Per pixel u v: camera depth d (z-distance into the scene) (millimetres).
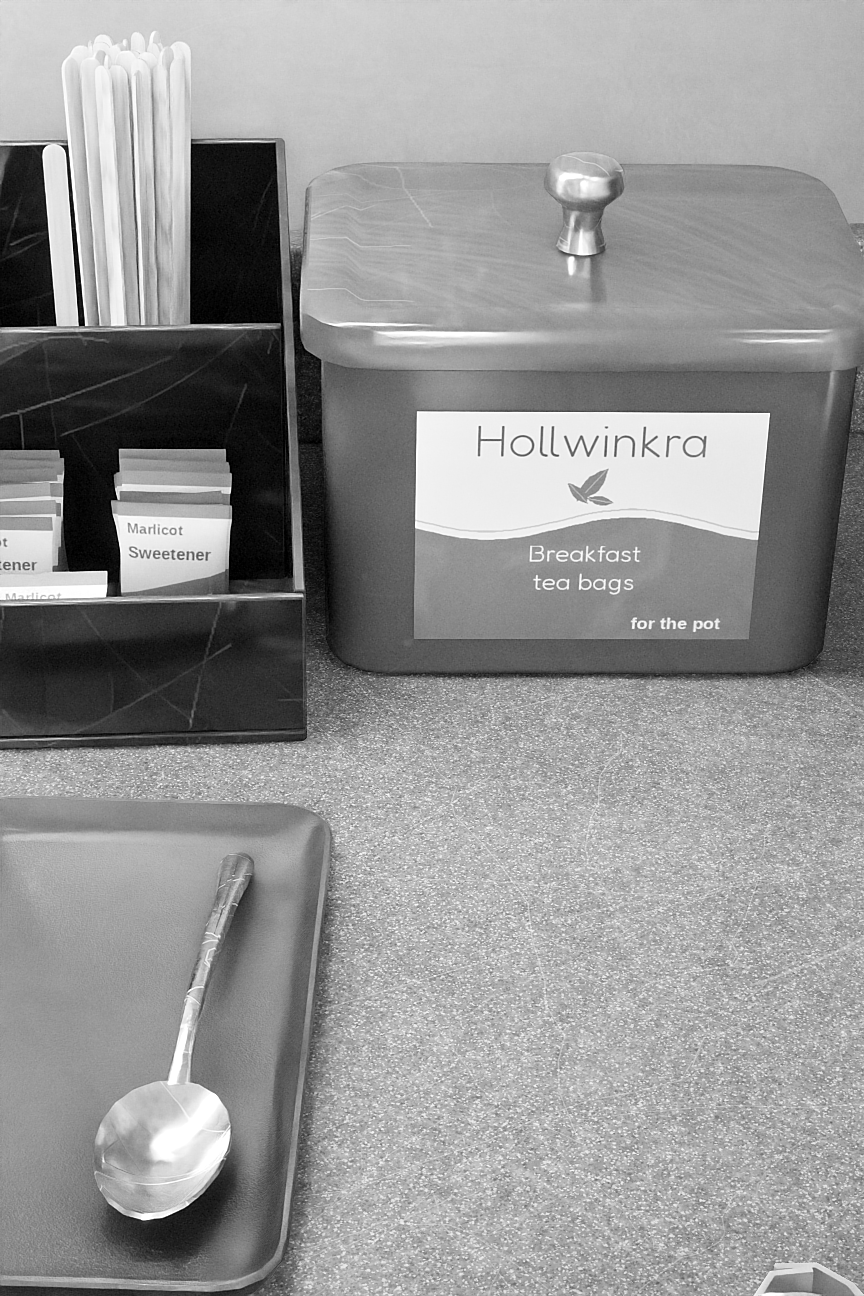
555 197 694
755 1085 564
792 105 812
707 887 628
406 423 671
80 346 709
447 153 811
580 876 631
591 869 634
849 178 826
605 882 629
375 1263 514
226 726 678
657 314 660
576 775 671
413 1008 585
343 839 644
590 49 798
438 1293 507
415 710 698
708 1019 584
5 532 685
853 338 659
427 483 680
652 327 654
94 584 692
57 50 784
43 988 584
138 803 637
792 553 695
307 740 684
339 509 689
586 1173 538
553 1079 564
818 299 678
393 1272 512
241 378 718
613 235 716
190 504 688
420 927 612
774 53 803
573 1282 510
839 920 617
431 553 691
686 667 712
